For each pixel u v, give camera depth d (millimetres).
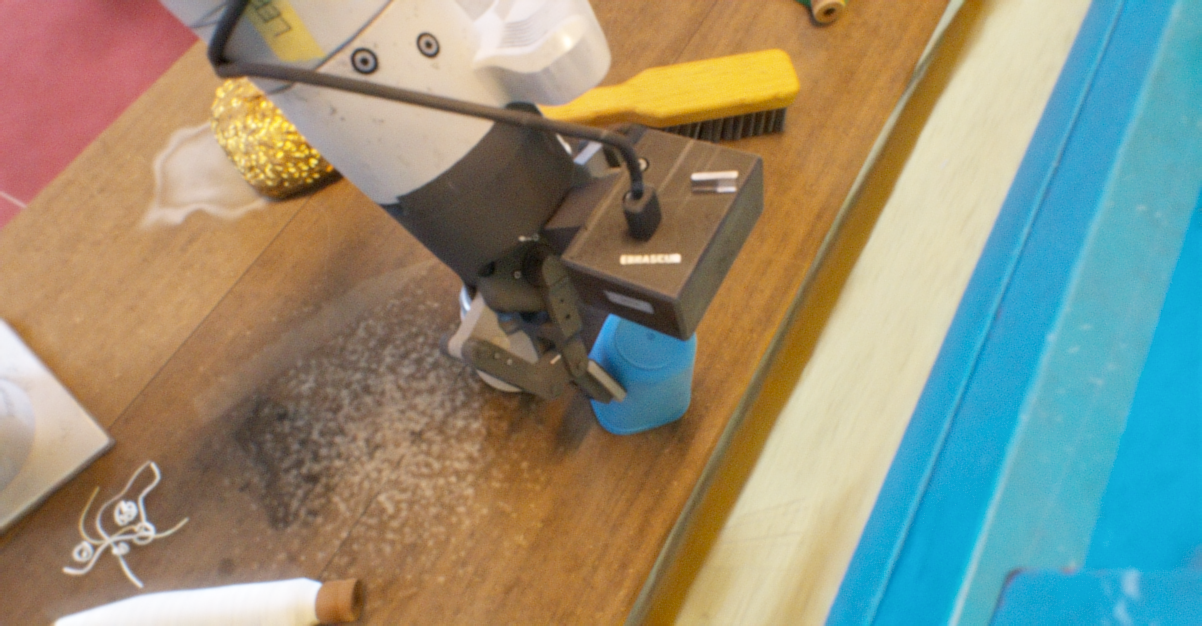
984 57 449
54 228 470
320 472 415
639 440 426
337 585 372
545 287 291
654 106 461
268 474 414
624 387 355
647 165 236
